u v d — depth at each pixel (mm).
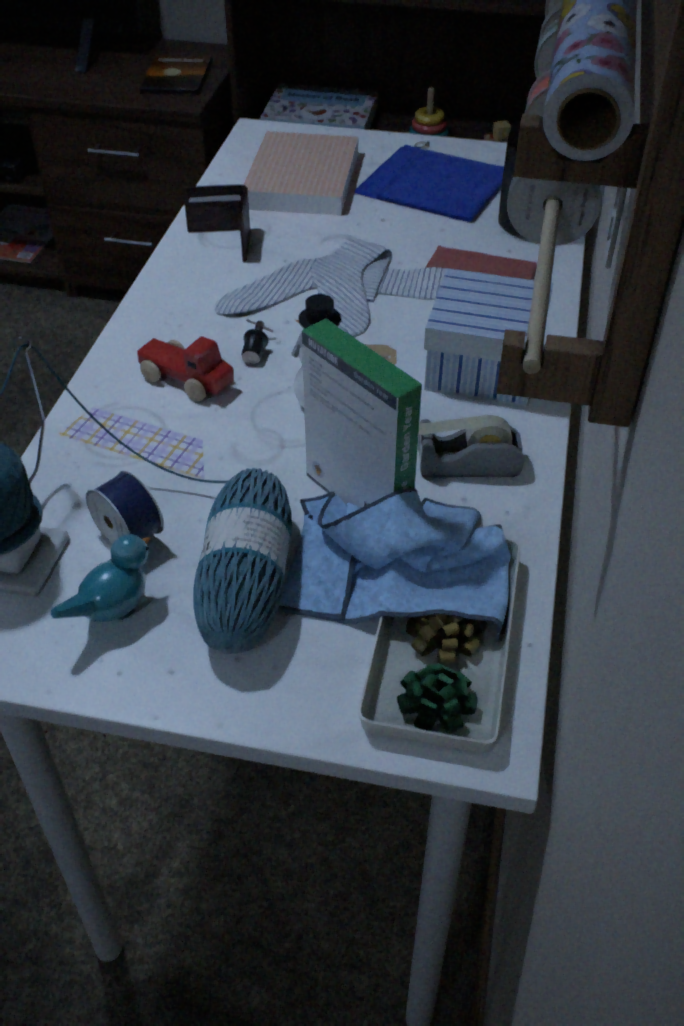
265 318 1337
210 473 1127
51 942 1523
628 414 702
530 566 1029
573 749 772
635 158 679
